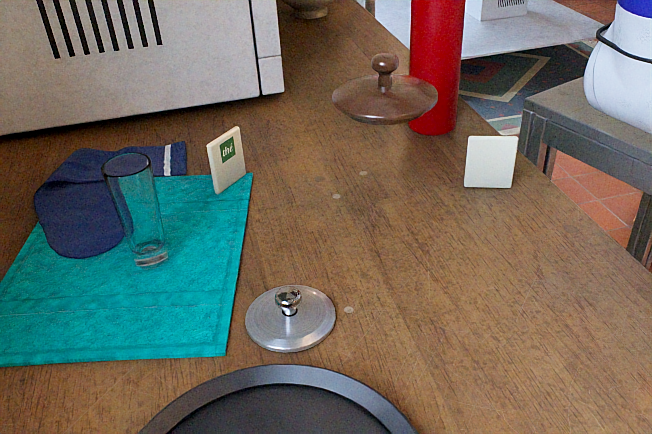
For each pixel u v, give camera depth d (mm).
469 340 430
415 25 620
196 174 638
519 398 388
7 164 678
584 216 543
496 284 476
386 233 537
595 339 425
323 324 441
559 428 369
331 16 1051
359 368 415
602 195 2158
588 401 384
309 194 595
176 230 551
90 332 450
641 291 461
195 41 701
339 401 375
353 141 679
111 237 543
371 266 502
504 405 384
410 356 421
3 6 633
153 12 672
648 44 526
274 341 431
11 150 705
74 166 636
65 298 483
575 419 373
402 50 901
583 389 391
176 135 714
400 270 496
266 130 712
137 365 427
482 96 2865
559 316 445
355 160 645
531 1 3270
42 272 512
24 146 711
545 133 827
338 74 839
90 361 432
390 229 542
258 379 389
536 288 470
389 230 541
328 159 649
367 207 572
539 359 413
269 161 652
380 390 399
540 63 3153
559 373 403
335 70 851
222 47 712
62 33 661
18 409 402
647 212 1183
